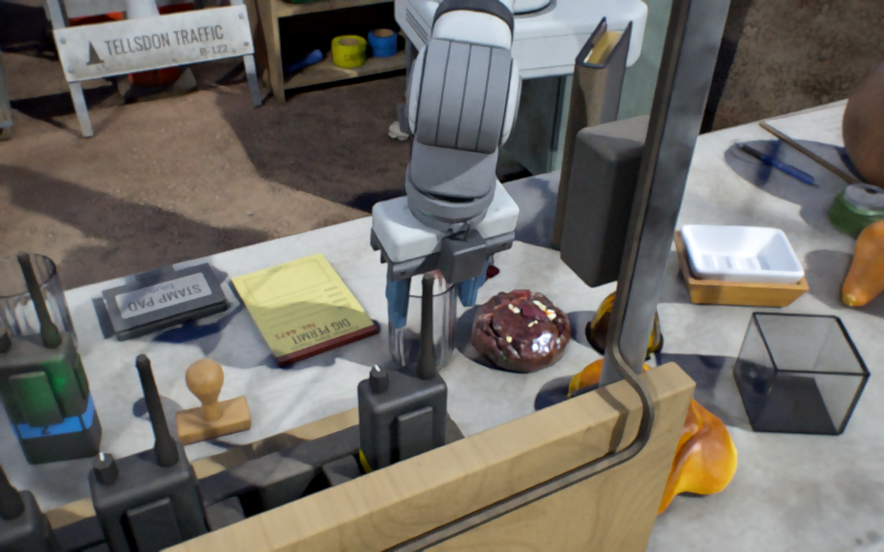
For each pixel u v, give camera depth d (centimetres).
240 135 271.3
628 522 42.8
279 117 282.5
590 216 35.1
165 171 251.3
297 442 68.1
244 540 30.7
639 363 38.3
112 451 69.1
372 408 53.8
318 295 85.5
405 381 55.6
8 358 61.1
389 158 261.2
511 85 53.7
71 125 274.1
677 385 37.8
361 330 81.2
